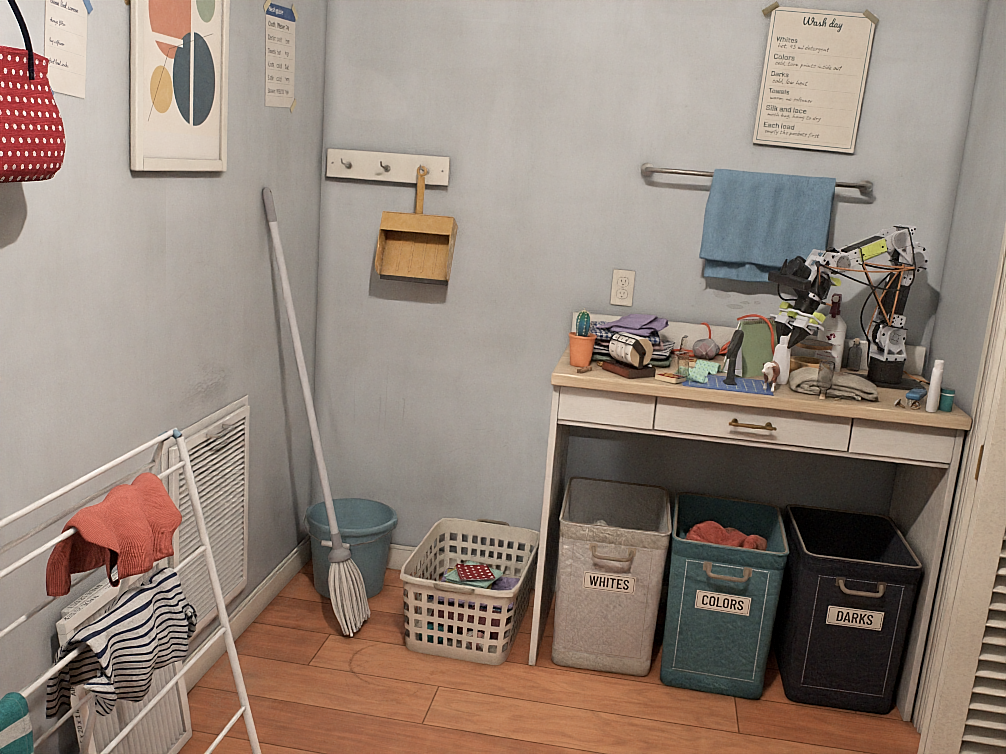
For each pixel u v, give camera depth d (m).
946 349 2.848
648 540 2.755
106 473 2.112
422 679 2.761
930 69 2.857
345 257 3.277
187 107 2.268
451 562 3.427
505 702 2.676
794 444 2.613
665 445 3.226
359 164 3.165
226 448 2.677
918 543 2.766
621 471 3.269
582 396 2.686
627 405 2.670
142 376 2.221
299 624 3.021
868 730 2.666
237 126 2.566
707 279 3.092
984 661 1.673
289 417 3.182
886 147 2.922
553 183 3.111
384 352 3.323
